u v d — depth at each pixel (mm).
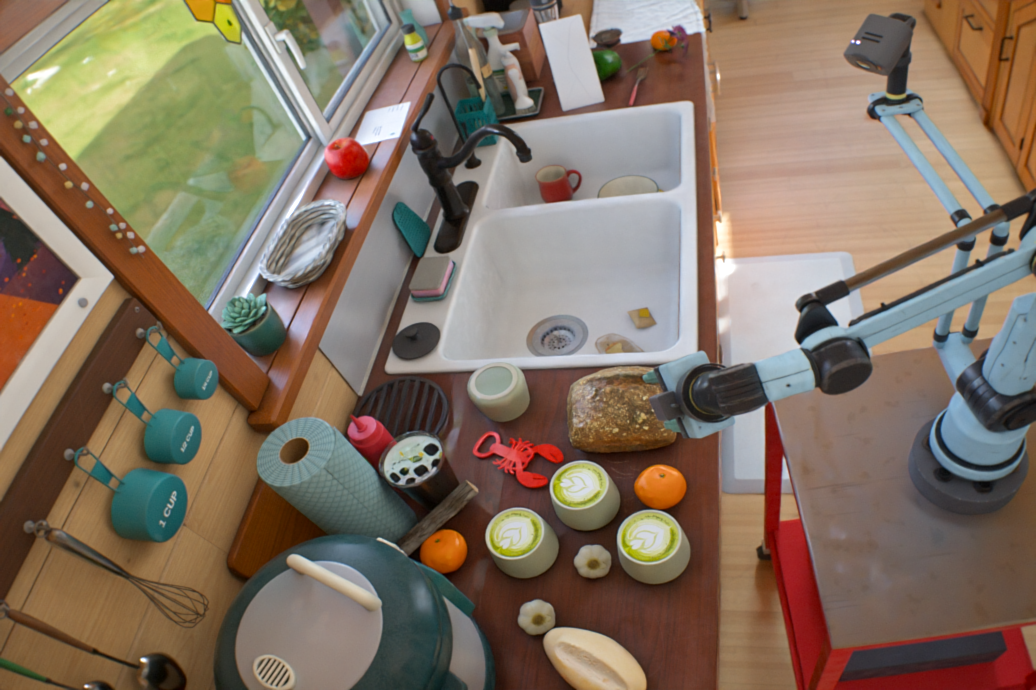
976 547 890
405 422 1218
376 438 1030
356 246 1236
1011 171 2438
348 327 1289
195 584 887
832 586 917
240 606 783
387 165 1365
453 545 1008
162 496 774
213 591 917
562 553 1003
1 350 632
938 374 1077
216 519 936
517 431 1165
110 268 775
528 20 1865
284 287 1190
